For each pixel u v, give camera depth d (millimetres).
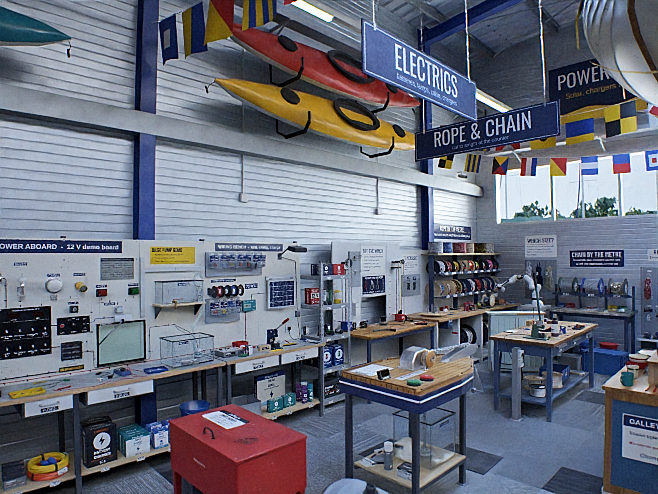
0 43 3131
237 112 5183
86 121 3857
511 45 8261
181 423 2551
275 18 5257
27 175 3665
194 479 2372
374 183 6928
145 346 4006
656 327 6885
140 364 4023
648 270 6981
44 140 3760
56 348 3528
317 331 5717
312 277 5329
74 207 3928
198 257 4460
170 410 4519
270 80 5490
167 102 4574
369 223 6828
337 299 5509
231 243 4736
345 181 6468
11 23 3120
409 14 7455
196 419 2618
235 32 4563
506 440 4283
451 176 8591
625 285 7065
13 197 3589
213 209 4937
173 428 2555
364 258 6386
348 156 6274
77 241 3665
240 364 4275
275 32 5610
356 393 3274
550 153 8199
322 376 5070
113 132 4182
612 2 2547
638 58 2879
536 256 8374
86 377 3563
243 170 5197
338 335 5412
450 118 8629
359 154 6695
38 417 3673
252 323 4901
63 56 3869
